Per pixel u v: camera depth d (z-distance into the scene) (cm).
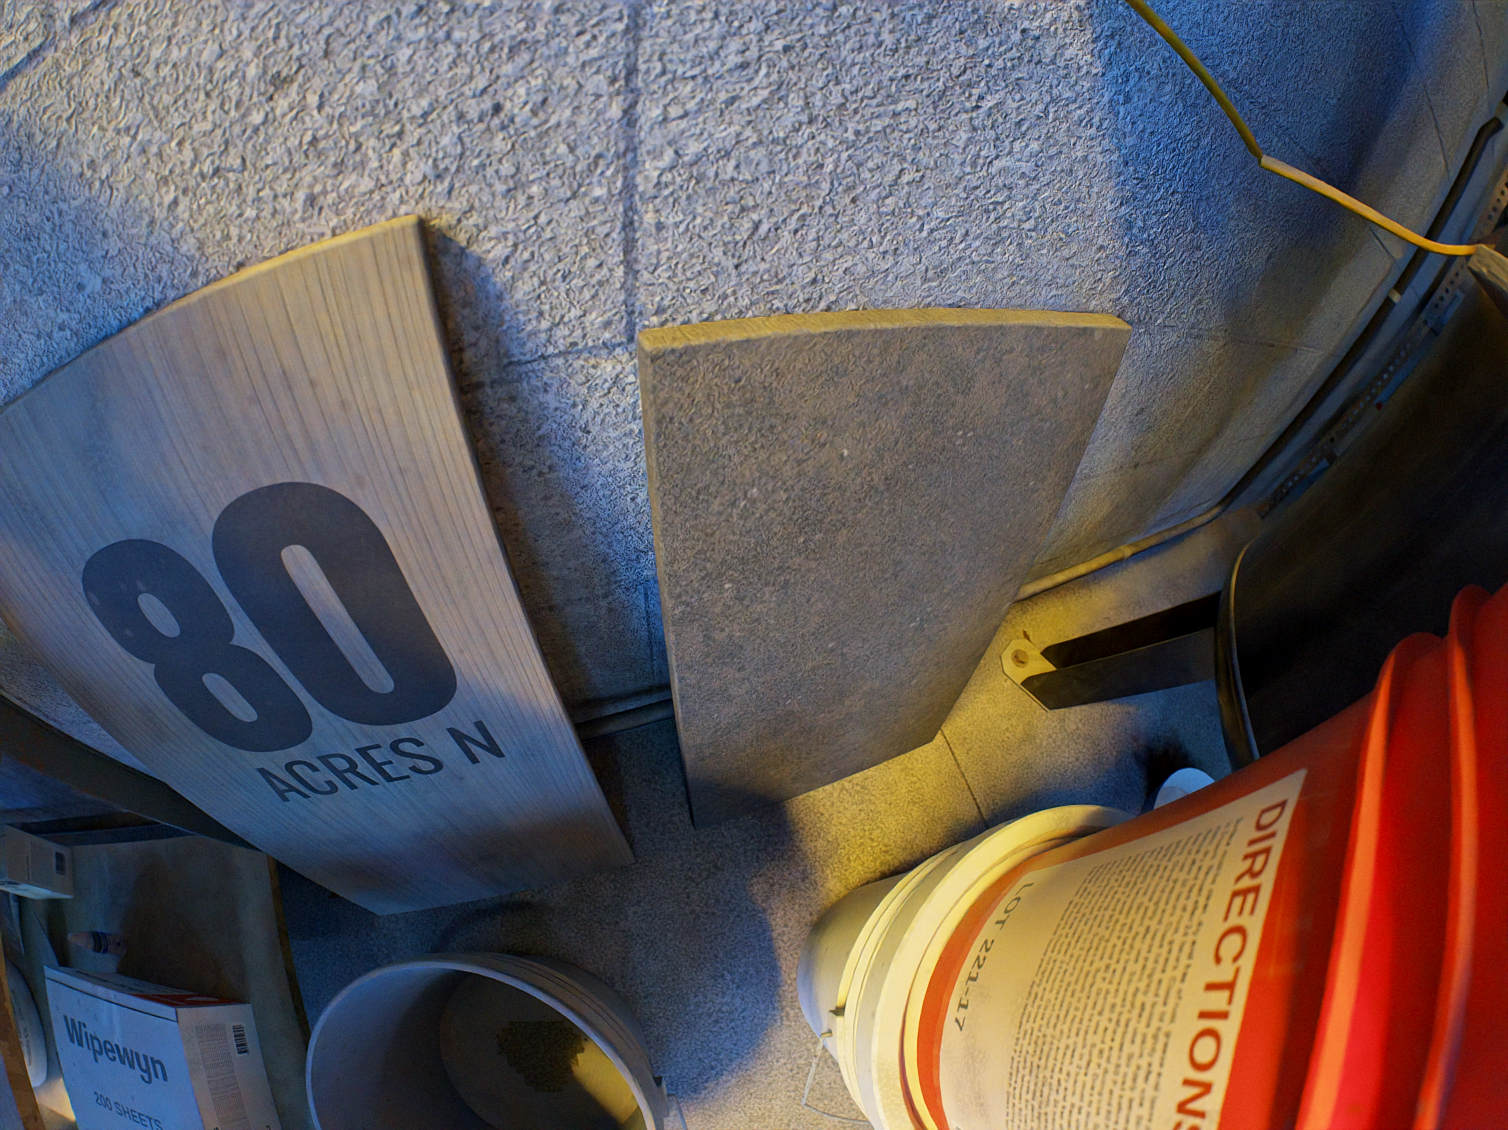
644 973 52.6
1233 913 9.8
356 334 16.1
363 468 19.5
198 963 28.4
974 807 67.6
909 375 27.9
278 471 17.7
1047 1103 11.8
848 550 36.0
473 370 21.8
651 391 23.4
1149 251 28.3
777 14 13.4
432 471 21.0
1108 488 60.3
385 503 21.0
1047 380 31.9
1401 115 15.9
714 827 63.4
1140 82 17.2
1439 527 19.3
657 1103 29.1
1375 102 15.6
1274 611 37.2
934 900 28.5
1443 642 8.0
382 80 10.8
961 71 16.5
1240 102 18.1
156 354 12.2
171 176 8.8
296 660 23.8
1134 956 12.6
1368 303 45.4
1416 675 8.3
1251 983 7.5
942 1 13.6
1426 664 8.1
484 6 10.2
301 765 29.0
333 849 37.1
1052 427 35.3
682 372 23.3
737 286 23.3
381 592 23.6
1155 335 36.7
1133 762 72.6
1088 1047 11.7
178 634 19.3
